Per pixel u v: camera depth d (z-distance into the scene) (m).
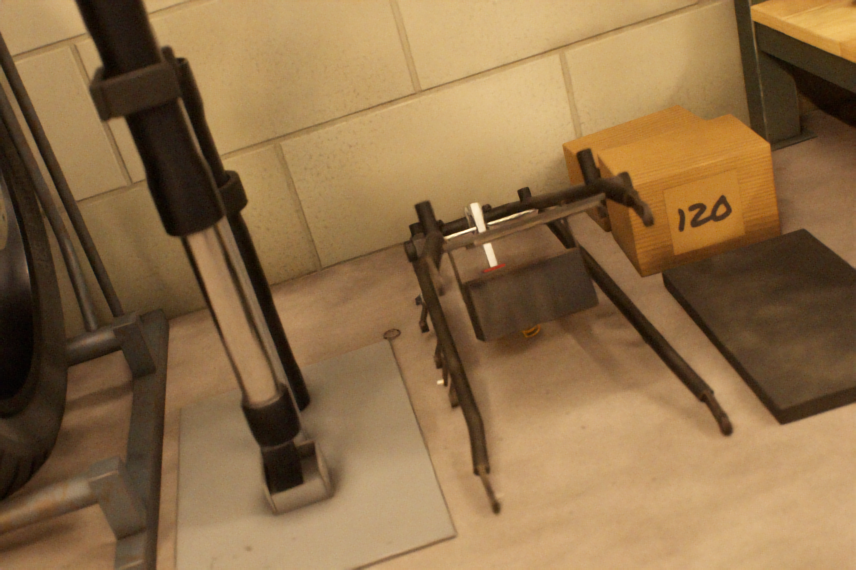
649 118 1.463
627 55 1.480
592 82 1.488
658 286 1.250
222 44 1.383
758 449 0.958
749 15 1.417
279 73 1.410
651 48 1.482
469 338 1.261
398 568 0.947
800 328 1.066
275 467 1.027
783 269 1.170
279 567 0.982
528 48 1.453
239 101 1.416
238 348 0.975
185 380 1.358
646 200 1.233
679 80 1.508
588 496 0.963
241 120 1.427
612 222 1.355
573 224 1.451
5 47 1.308
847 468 0.907
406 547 0.959
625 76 1.492
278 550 1.004
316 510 1.042
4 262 1.250
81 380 1.436
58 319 1.265
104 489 1.019
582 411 1.077
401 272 1.463
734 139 1.254
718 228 1.257
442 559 0.942
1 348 1.178
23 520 1.017
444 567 0.933
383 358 1.262
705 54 1.499
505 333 1.102
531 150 1.513
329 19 1.393
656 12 1.463
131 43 0.847
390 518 1.001
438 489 1.020
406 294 1.402
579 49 1.465
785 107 1.475
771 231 1.266
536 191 1.540
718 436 0.988
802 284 1.134
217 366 1.368
